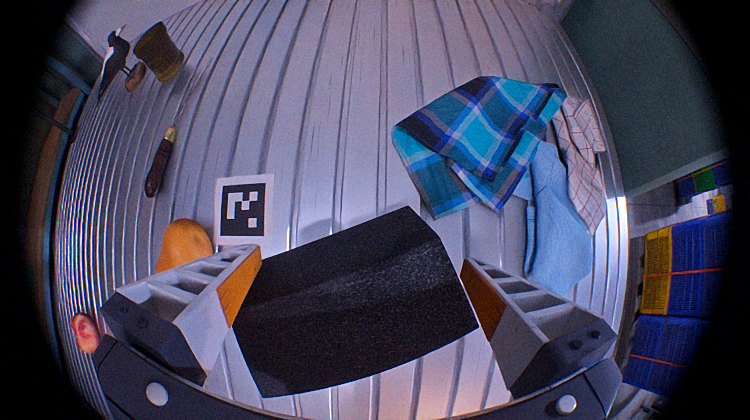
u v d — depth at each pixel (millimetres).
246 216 280
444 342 90
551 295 77
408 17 360
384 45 356
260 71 327
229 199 284
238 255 99
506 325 73
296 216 294
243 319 92
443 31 361
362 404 233
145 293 56
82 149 299
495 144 298
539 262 250
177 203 280
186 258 210
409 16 361
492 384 238
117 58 227
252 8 371
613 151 322
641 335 736
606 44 295
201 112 312
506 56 350
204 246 236
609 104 357
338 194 301
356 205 287
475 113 297
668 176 199
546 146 287
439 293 98
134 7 267
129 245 261
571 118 295
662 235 717
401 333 92
